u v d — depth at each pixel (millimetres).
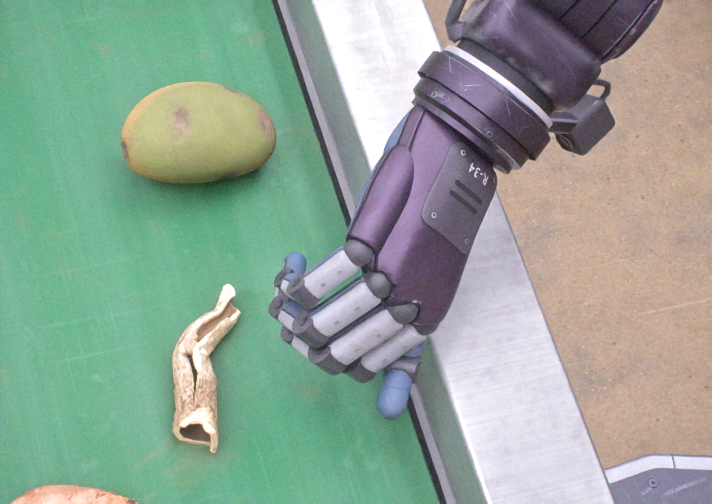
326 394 908
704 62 2082
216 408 883
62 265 929
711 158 2018
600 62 827
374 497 883
